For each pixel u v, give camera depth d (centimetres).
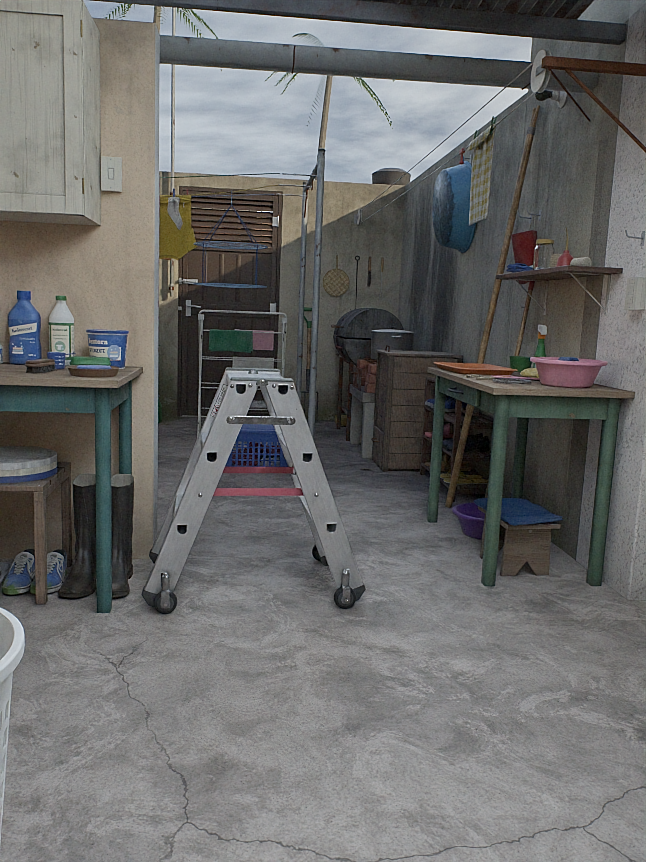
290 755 166.9
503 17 275.0
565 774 163.9
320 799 152.2
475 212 324.6
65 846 136.1
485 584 277.6
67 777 156.0
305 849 137.8
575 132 321.9
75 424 281.4
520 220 384.1
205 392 679.0
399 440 472.6
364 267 674.0
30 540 286.7
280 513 366.5
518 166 388.7
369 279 671.4
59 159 238.6
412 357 464.9
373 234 670.1
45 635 222.0
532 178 369.2
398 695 195.2
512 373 337.4
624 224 278.5
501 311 409.3
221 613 243.2
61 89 235.3
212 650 216.6
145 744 168.8
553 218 342.9
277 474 453.9
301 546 316.2
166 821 143.8
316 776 159.7
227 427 238.4
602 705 194.3
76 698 187.3
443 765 165.4
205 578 274.2
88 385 224.5
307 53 288.6
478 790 157.1
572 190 323.6
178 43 283.2
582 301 311.6
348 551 252.1
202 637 224.9
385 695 194.9
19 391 226.7
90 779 155.6
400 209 669.1
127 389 270.3
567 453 322.6
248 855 135.7
